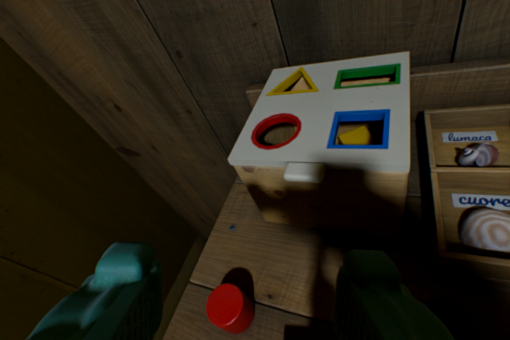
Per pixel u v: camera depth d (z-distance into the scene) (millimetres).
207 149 605
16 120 593
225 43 382
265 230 321
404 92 230
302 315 250
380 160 193
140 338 75
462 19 273
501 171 240
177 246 1066
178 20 377
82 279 736
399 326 65
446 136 315
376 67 266
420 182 295
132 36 425
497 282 217
